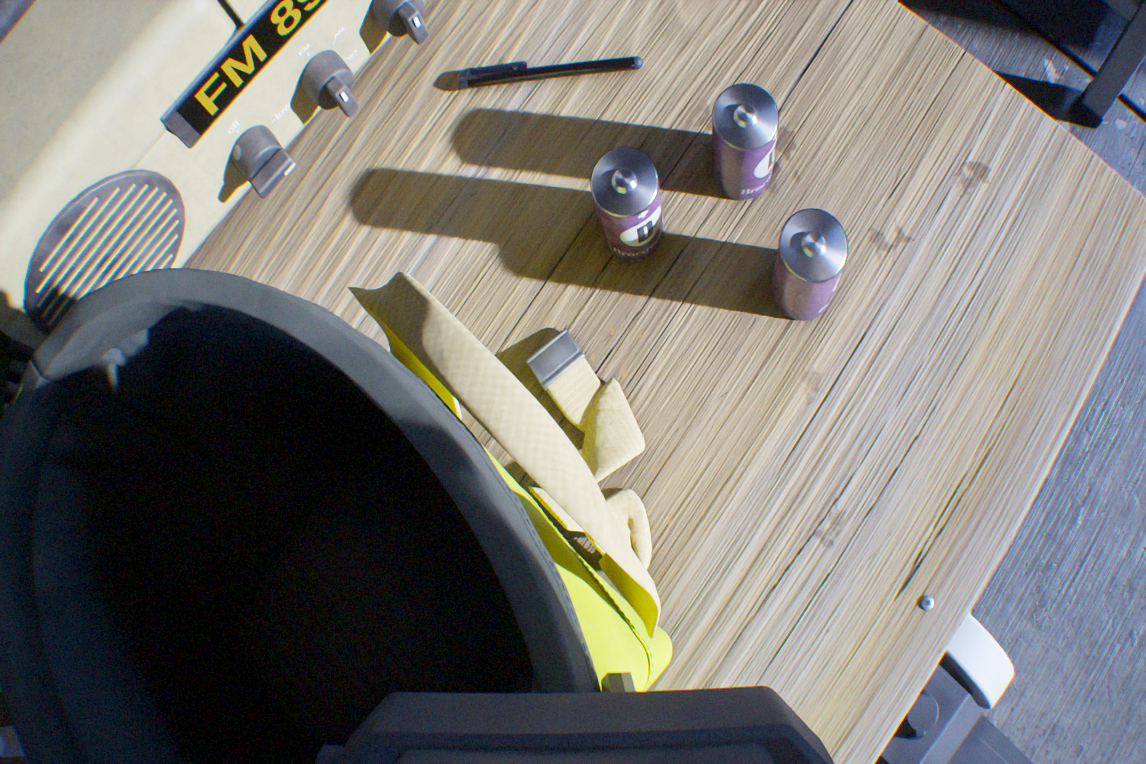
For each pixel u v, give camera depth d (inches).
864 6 20.74
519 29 21.70
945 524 18.35
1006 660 38.70
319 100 20.01
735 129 18.06
